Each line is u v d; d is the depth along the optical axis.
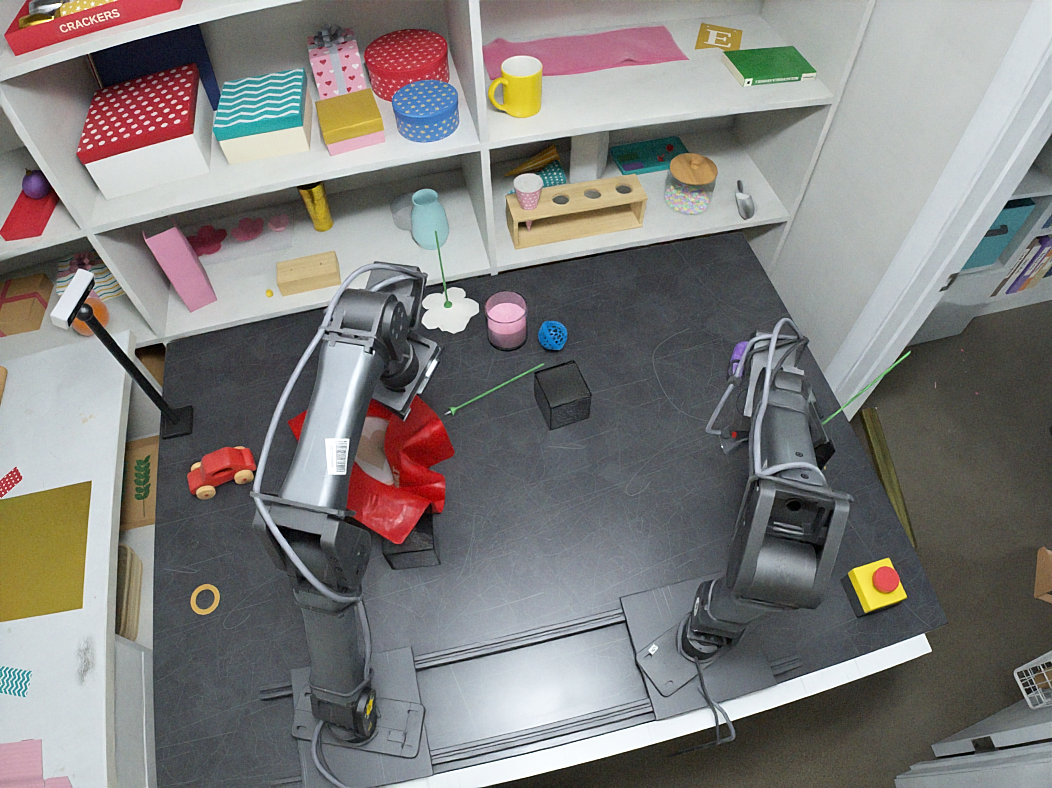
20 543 1.082
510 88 1.222
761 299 1.335
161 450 1.178
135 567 1.395
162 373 1.683
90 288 0.912
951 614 1.837
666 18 1.482
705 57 1.394
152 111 1.147
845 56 1.244
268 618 1.013
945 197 1.104
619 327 1.303
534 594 1.029
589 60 1.383
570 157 1.601
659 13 1.468
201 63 1.265
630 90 1.323
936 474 2.086
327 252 1.514
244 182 1.201
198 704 0.940
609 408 1.205
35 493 1.136
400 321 0.706
